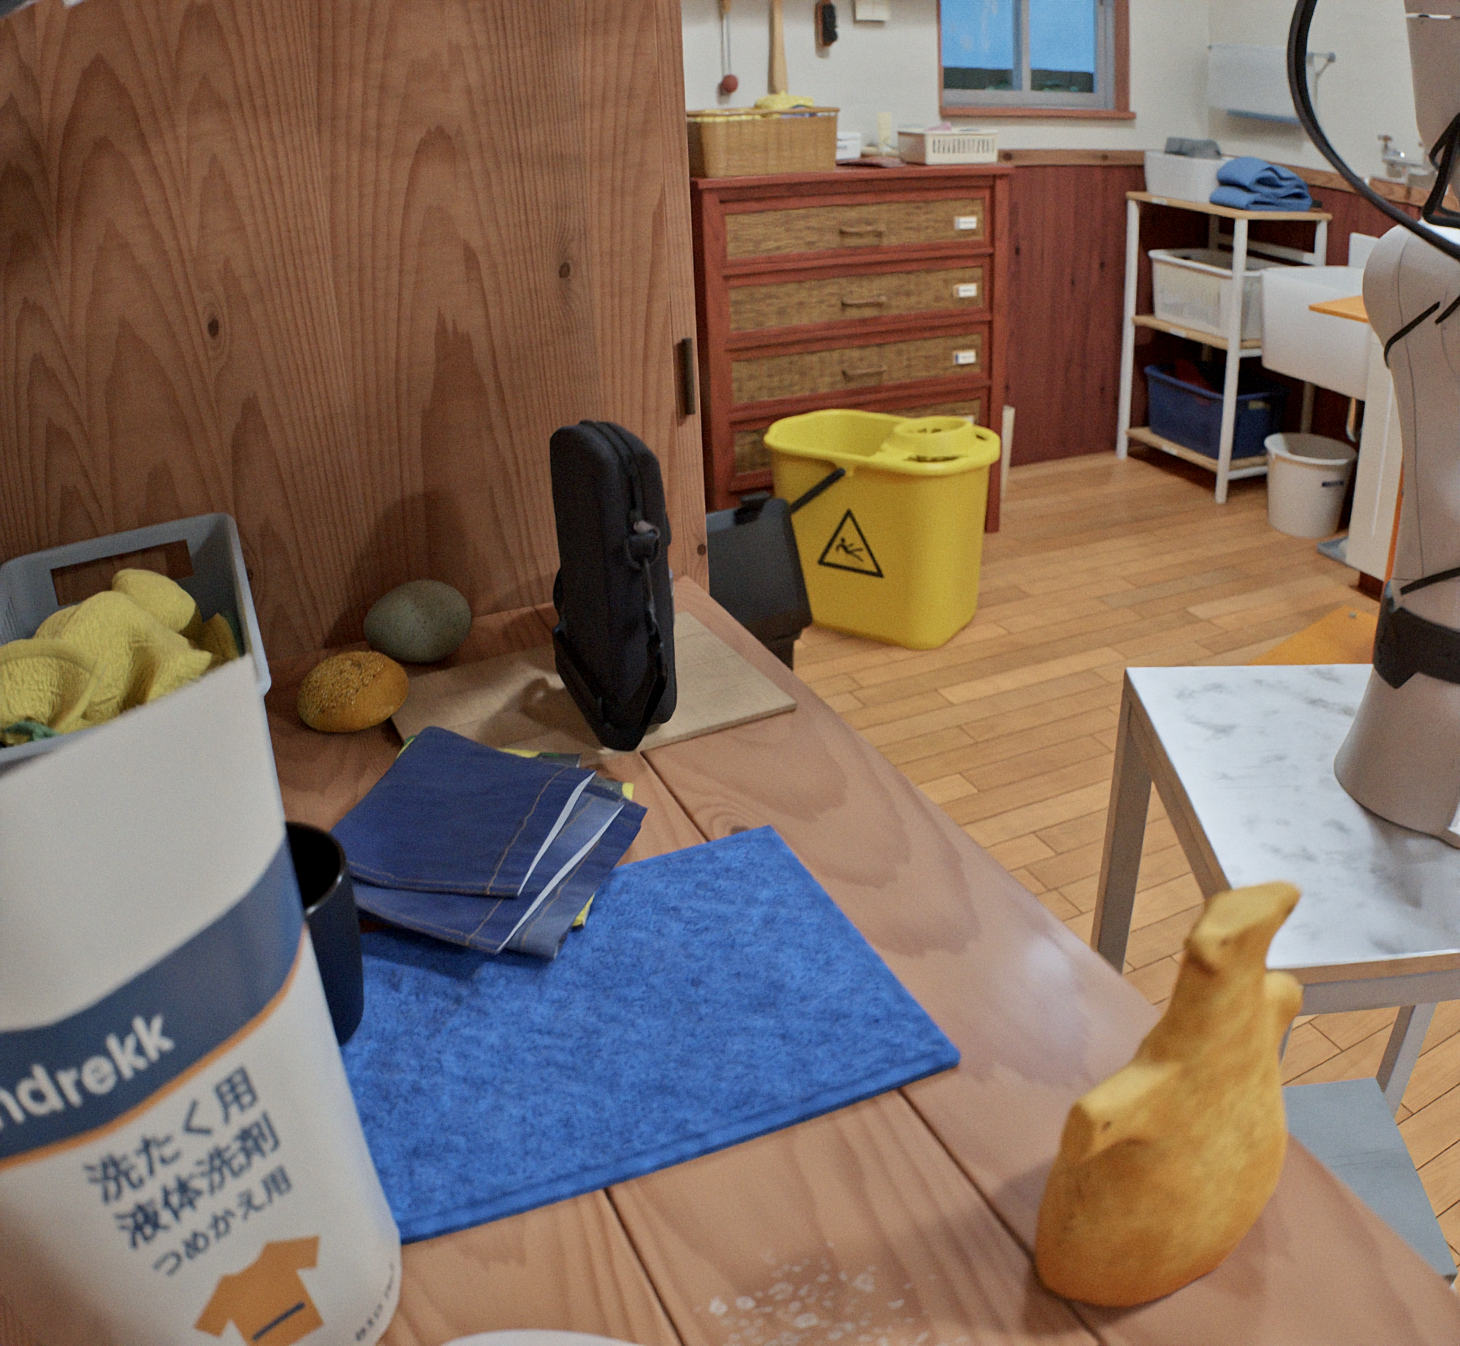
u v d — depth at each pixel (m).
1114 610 2.919
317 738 0.808
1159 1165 0.387
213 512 0.861
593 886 0.626
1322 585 3.022
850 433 2.953
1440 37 0.582
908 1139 0.492
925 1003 0.566
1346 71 3.108
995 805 2.201
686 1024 0.554
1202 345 4.007
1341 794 0.820
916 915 0.625
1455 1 0.561
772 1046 0.540
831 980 0.577
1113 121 3.565
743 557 2.401
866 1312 0.416
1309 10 0.594
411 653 0.878
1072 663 2.681
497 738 0.792
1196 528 3.395
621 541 0.712
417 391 0.889
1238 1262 0.419
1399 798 0.780
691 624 0.935
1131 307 3.746
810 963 0.589
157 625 0.698
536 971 0.590
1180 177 3.407
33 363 0.764
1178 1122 0.386
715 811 0.718
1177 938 1.843
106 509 0.826
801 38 3.095
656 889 0.646
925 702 2.550
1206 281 3.447
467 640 0.936
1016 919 0.618
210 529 0.831
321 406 0.864
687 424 0.999
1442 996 0.679
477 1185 0.470
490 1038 0.548
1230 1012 0.382
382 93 0.791
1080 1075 0.518
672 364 0.961
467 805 0.688
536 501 0.961
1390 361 0.746
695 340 0.973
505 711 0.824
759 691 0.837
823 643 2.811
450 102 0.813
